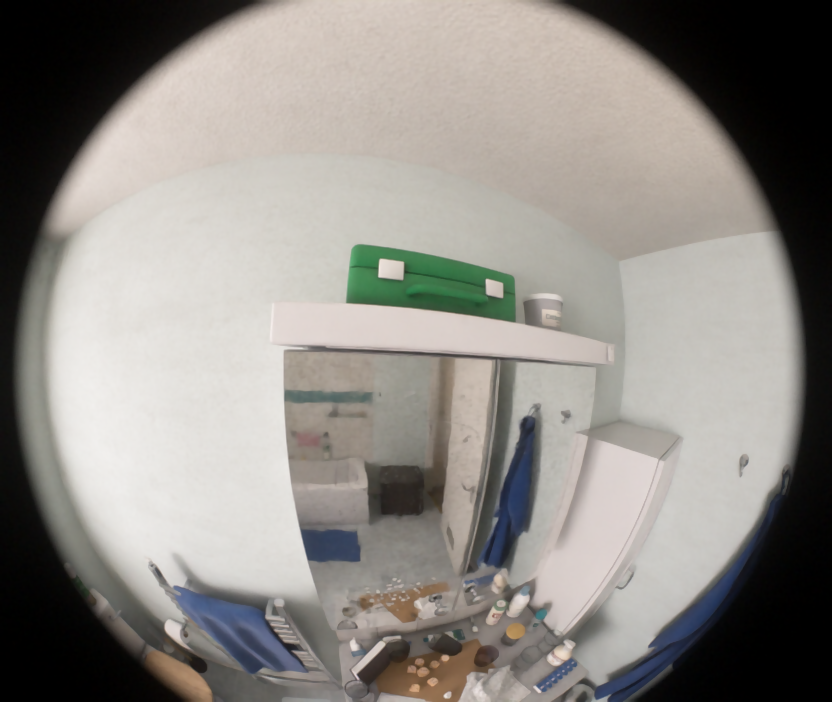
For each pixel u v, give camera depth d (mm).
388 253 254
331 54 109
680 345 441
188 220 293
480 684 233
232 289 349
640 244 492
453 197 455
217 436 356
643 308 591
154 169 178
